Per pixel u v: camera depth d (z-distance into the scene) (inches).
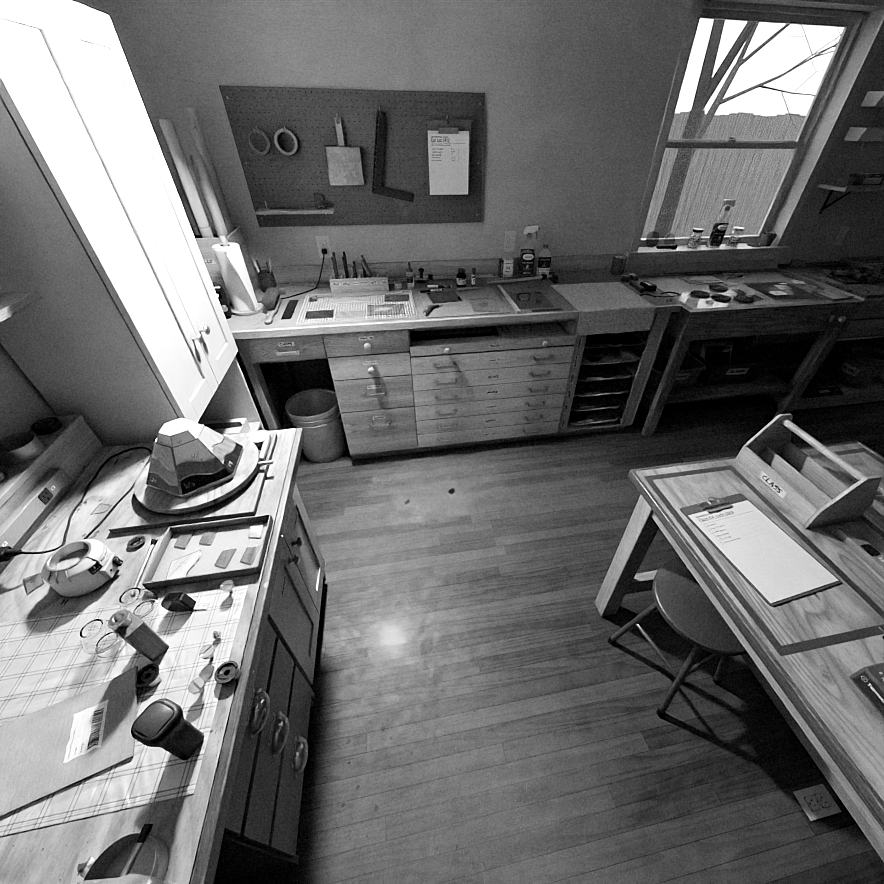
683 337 88.38
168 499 40.08
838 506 41.62
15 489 37.27
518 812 48.22
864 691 30.58
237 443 45.12
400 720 55.43
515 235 94.49
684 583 52.25
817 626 35.06
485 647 63.26
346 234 87.97
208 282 60.58
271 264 88.95
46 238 36.20
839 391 114.46
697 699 57.95
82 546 34.55
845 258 112.51
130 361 44.34
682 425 110.54
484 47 73.10
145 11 63.21
